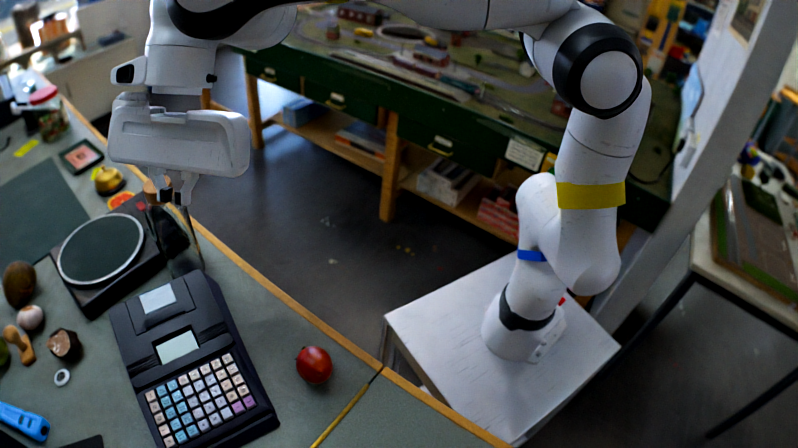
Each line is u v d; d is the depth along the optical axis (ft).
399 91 5.427
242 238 6.688
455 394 2.546
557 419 4.886
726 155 3.387
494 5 1.201
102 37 8.150
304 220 7.190
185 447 1.527
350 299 6.044
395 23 7.808
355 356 2.120
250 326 2.166
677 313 6.430
